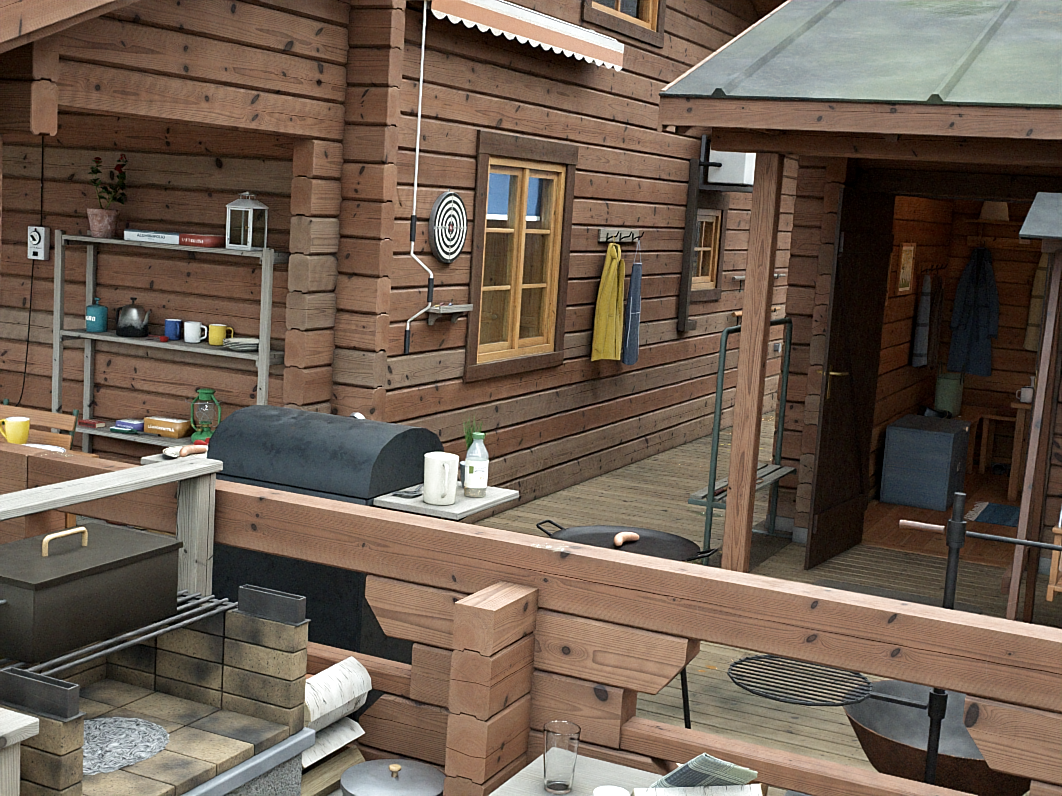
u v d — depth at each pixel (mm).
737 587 3426
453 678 3510
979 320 10594
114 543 3197
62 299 6684
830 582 6956
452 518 4224
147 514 4218
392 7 6030
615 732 3606
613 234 9055
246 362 6525
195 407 6679
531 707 3706
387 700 3902
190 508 4016
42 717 2638
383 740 3920
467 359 7445
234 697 3375
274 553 4028
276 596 3312
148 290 6758
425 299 7002
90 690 3453
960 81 5831
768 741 4821
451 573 3775
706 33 10252
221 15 5350
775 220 6411
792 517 8045
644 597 3536
